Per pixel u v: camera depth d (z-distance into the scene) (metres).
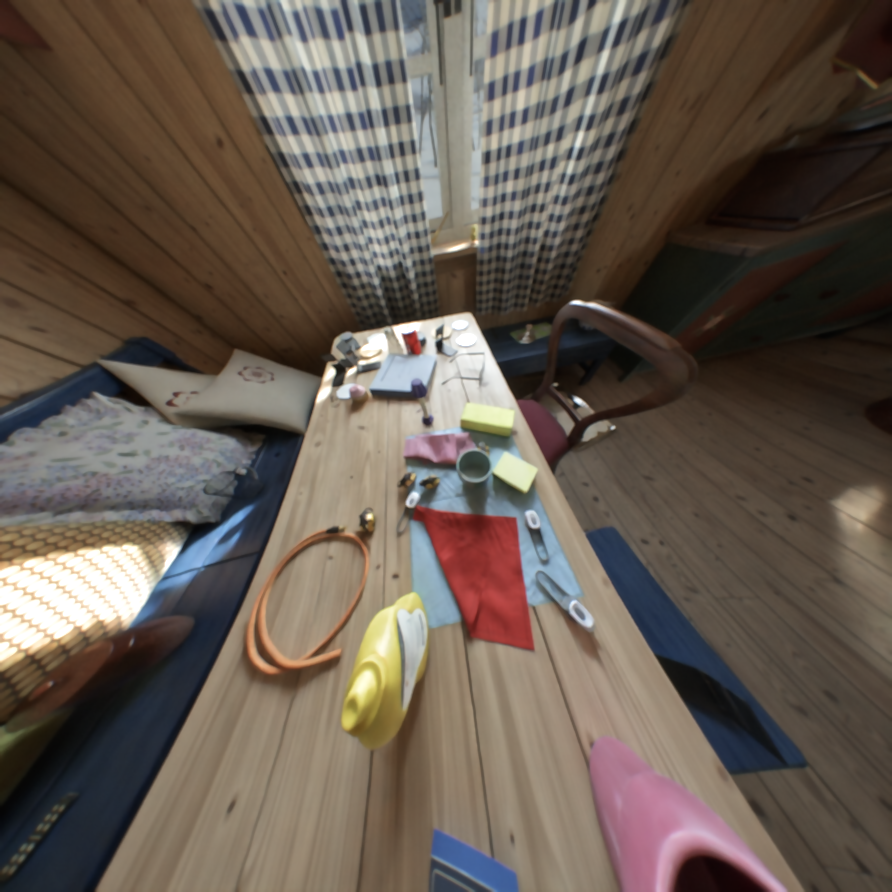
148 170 0.822
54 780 0.561
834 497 1.071
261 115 0.720
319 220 0.852
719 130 0.987
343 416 0.660
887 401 1.268
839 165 0.921
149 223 0.903
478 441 0.551
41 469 0.647
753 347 1.512
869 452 1.172
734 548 0.974
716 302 1.138
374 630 0.252
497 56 0.679
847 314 1.432
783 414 1.313
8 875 0.514
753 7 0.836
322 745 0.310
